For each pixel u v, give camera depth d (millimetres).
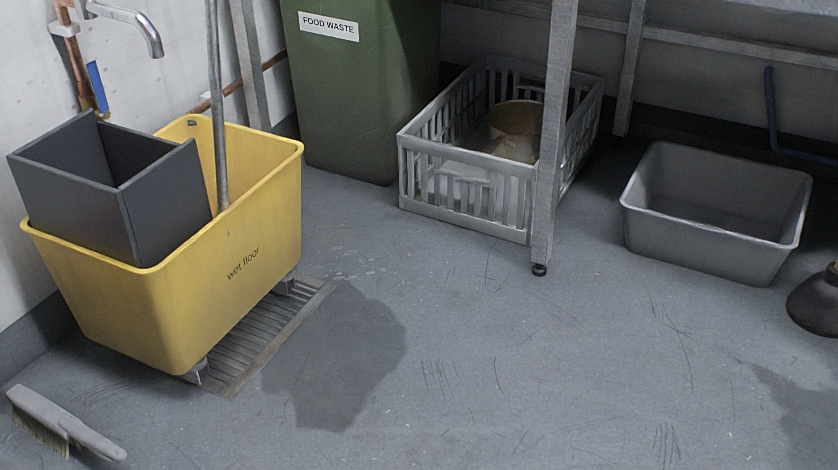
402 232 1746
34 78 1297
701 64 1875
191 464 1267
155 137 1232
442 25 2149
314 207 1828
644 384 1385
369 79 1720
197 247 1225
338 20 1669
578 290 1584
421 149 1686
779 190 1710
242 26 1622
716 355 1437
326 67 1758
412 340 1480
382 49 1667
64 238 1207
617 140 2010
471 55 2158
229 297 1358
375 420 1331
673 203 1811
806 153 1856
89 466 1267
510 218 1764
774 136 1864
